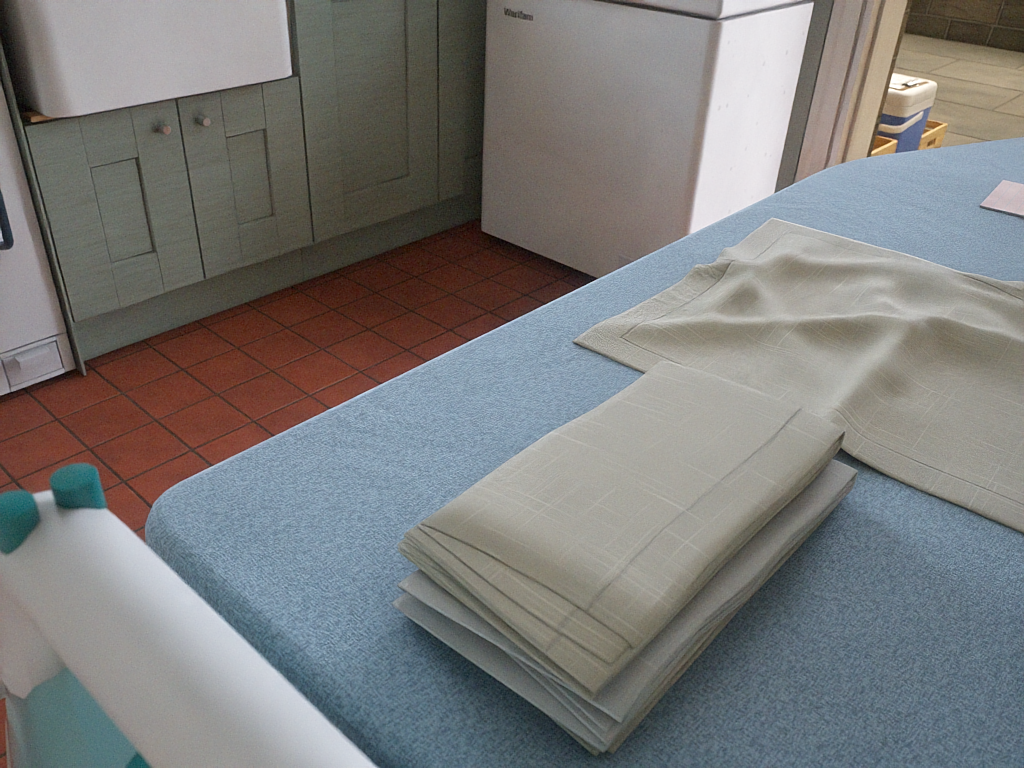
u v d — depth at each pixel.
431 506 0.414
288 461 0.439
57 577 0.205
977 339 0.555
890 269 0.645
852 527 0.411
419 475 0.433
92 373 2.114
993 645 0.354
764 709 0.324
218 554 0.382
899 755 0.310
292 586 0.367
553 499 0.363
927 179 0.840
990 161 0.895
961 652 0.350
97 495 0.227
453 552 0.337
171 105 1.996
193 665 0.180
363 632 0.348
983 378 0.529
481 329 2.365
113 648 0.188
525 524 0.350
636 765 0.303
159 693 0.177
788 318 0.574
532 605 0.316
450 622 0.335
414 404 0.485
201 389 2.072
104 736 0.241
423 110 2.562
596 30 2.250
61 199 1.897
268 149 2.230
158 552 0.393
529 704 0.322
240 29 1.986
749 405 0.428
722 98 2.159
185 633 0.188
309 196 2.389
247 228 2.276
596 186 2.439
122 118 1.926
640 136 2.278
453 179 2.768
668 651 0.316
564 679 0.296
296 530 0.396
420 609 0.340
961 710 0.327
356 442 0.454
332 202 2.447
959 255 0.688
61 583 0.204
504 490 0.368
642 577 0.327
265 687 0.177
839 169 0.856
